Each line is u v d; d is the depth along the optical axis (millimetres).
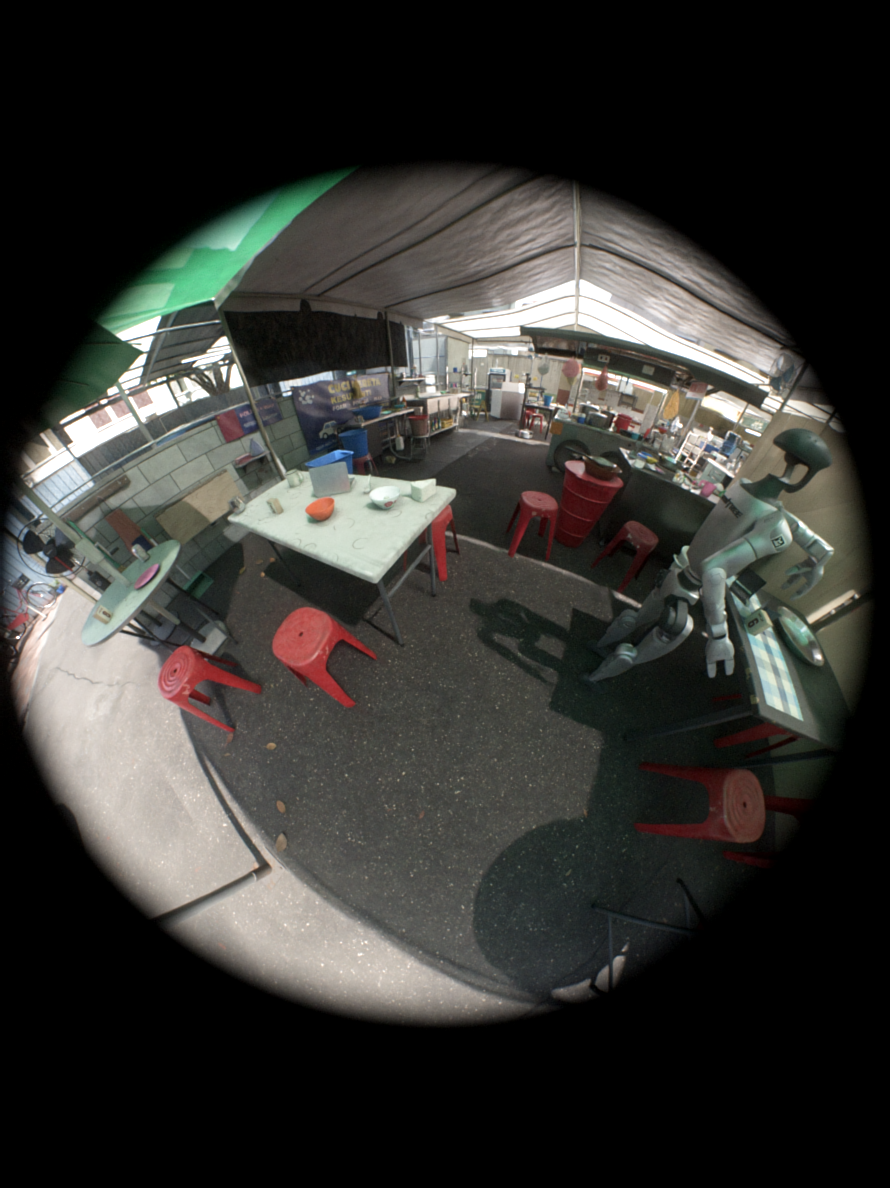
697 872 346
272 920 359
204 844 508
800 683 275
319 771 848
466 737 968
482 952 335
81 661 1024
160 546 915
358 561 682
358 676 1178
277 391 1824
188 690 690
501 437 4211
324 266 879
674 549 1415
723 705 831
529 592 1514
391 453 3538
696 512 1128
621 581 1553
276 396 1871
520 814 719
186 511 1429
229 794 703
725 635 391
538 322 2980
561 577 1594
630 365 1689
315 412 2266
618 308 1672
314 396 2133
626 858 500
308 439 2385
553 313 2546
